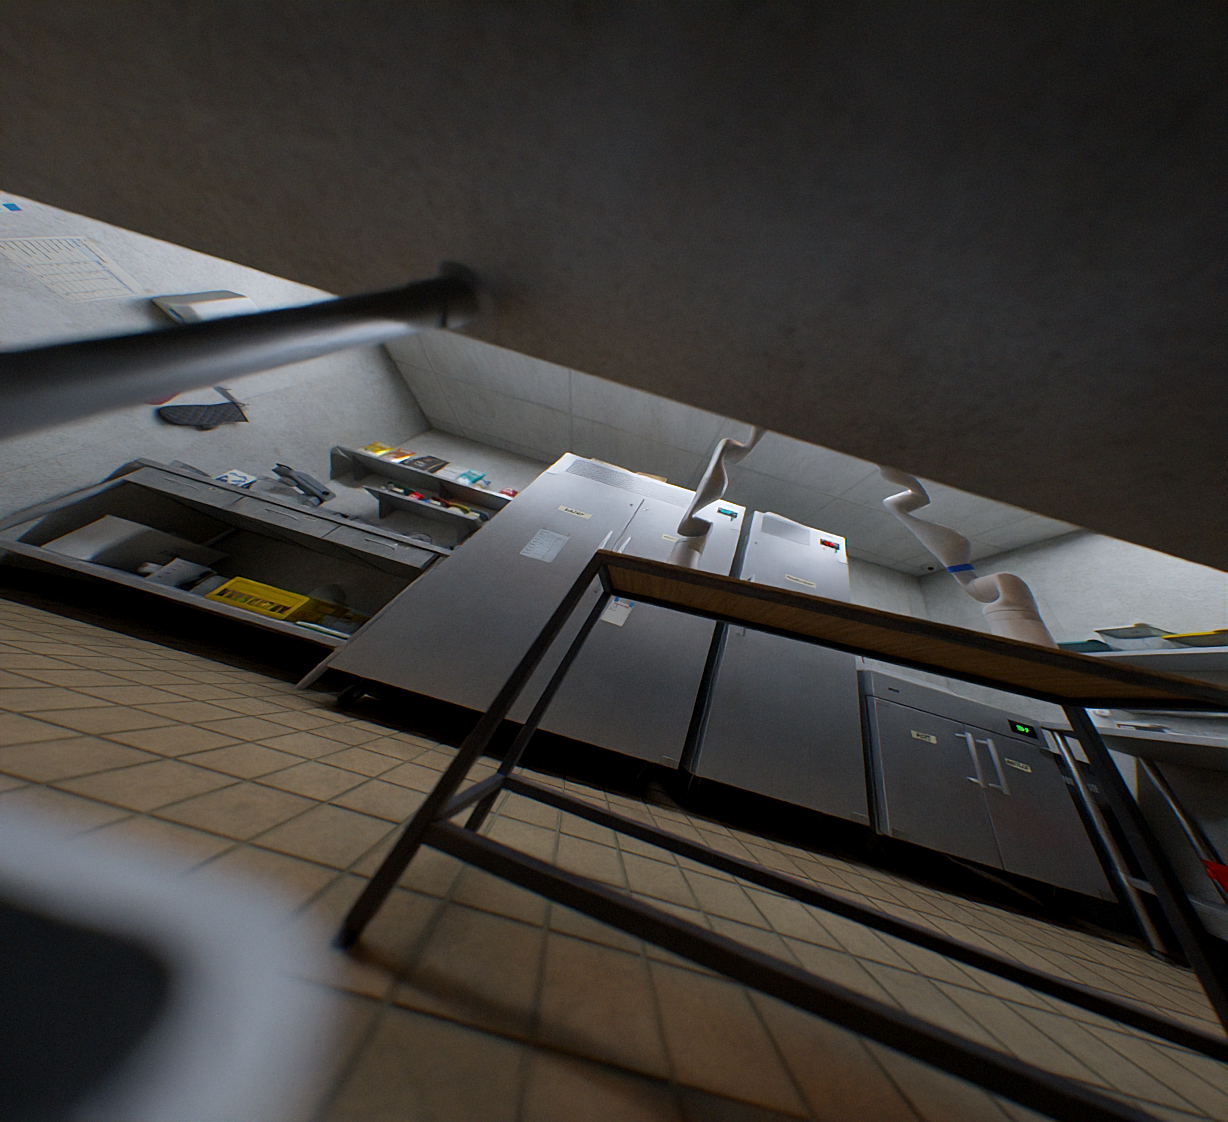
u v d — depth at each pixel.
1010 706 2.003
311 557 2.025
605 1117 0.251
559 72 0.211
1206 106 0.167
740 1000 0.394
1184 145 0.177
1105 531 0.418
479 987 0.319
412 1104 0.228
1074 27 0.158
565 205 0.270
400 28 0.212
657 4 0.181
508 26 0.200
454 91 0.230
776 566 1.764
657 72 0.201
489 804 0.570
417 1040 0.264
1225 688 0.511
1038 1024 0.515
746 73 0.193
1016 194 0.206
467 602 1.277
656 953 0.428
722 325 0.320
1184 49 0.156
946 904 0.918
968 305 0.259
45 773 0.425
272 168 0.303
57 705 0.590
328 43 0.226
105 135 0.315
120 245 1.243
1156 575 1.717
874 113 0.194
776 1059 0.336
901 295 0.264
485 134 0.245
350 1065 0.239
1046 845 1.132
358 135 0.265
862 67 0.182
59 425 0.170
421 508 2.237
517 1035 0.288
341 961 0.306
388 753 0.813
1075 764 1.333
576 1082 0.267
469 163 0.263
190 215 0.365
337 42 0.224
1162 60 0.160
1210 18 0.149
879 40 0.174
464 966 0.336
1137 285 0.226
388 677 1.060
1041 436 0.334
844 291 0.272
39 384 0.157
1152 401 0.283
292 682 1.196
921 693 1.423
